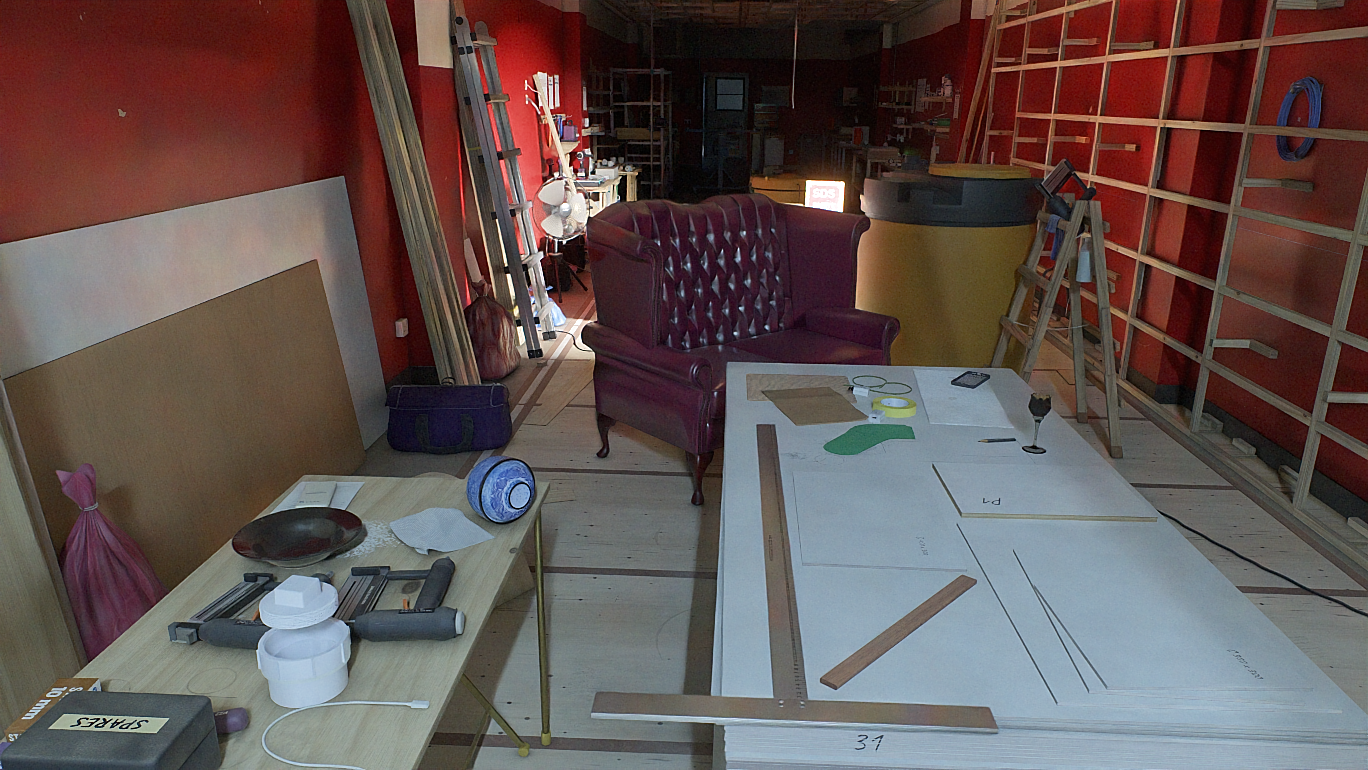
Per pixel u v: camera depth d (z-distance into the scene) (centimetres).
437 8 513.0
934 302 481.8
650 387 394.7
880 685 139.3
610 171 974.0
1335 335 358.6
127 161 282.2
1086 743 132.7
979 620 157.0
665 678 269.8
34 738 118.0
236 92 342.8
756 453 229.4
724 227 445.3
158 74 296.3
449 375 481.3
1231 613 156.7
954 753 134.1
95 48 266.8
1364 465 370.8
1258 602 315.2
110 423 264.2
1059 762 133.8
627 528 363.0
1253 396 450.4
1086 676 140.1
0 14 232.1
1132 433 474.5
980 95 967.0
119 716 122.3
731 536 185.9
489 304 543.3
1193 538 360.9
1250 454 444.7
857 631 153.3
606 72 1225.5
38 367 240.4
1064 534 187.3
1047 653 146.8
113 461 263.7
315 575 173.6
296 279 380.5
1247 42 425.8
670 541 352.8
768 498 203.0
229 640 154.9
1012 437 242.6
